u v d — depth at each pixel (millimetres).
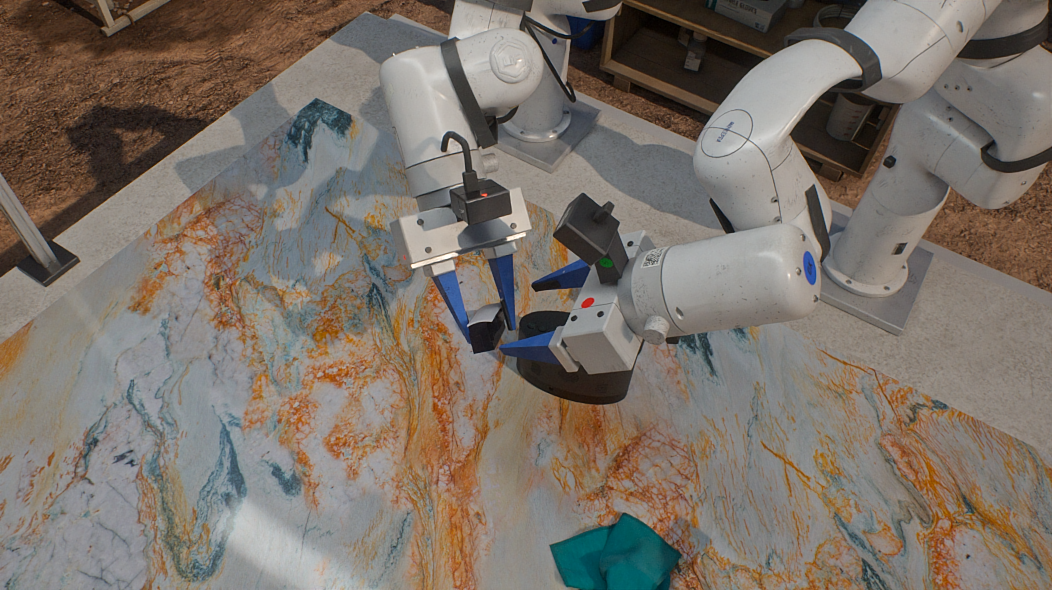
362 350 1095
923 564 944
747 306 596
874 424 1057
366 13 1583
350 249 1205
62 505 946
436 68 734
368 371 1075
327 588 899
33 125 2442
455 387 1065
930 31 620
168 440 1002
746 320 609
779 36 2355
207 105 2531
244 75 2629
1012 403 1089
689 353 1114
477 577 913
